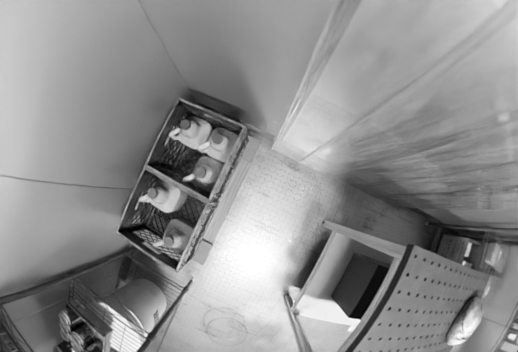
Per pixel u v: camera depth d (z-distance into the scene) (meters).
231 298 1.012
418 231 1.081
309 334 0.958
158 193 0.755
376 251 0.852
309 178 1.146
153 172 0.732
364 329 0.346
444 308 0.320
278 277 1.041
